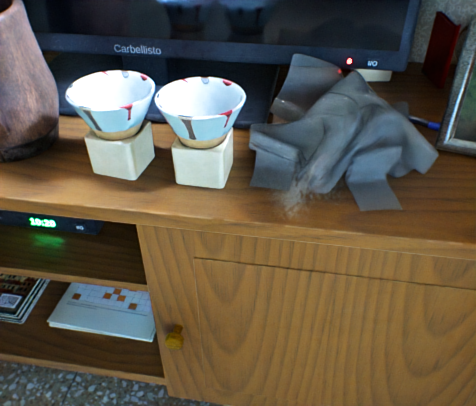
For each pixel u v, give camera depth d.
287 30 0.628
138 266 0.733
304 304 0.591
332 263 0.544
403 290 0.548
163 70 0.716
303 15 0.613
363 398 0.700
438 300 0.549
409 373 0.644
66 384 0.972
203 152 0.524
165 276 0.606
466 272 0.519
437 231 0.495
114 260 0.743
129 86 0.568
